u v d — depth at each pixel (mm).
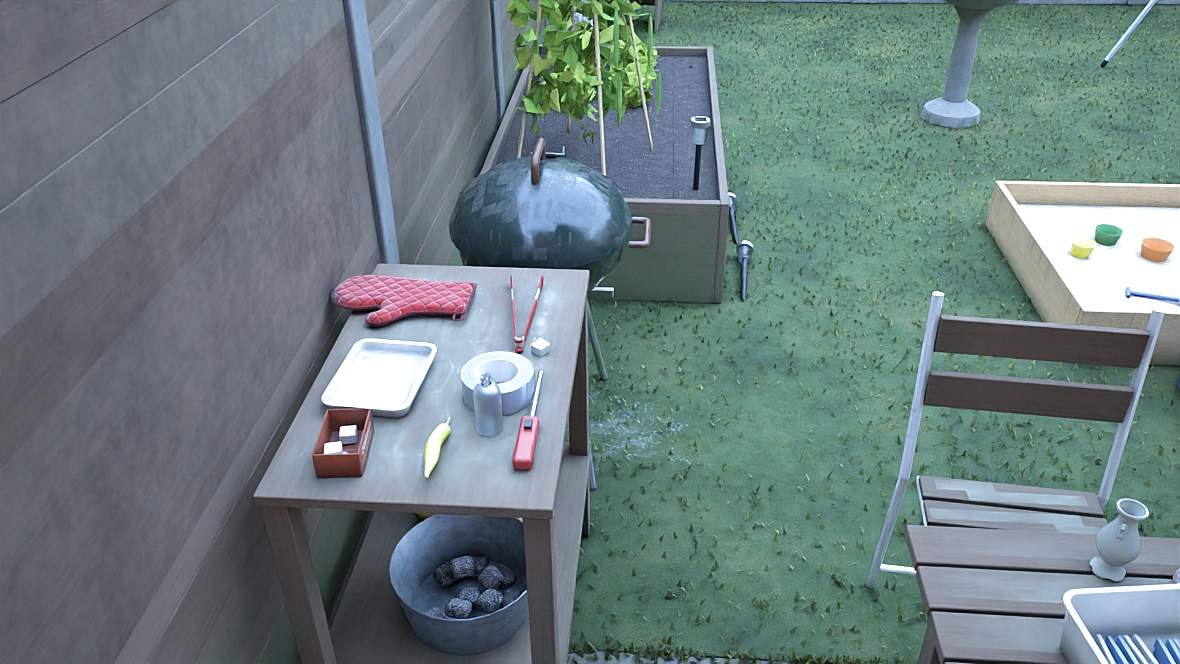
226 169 1515
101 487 1205
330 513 2070
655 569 2417
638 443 2830
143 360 1291
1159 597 1303
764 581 2382
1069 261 3501
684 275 3428
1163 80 5486
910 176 4414
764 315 3419
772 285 3596
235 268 1561
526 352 1849
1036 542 1492
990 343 1881
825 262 3741
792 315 3418
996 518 1915
